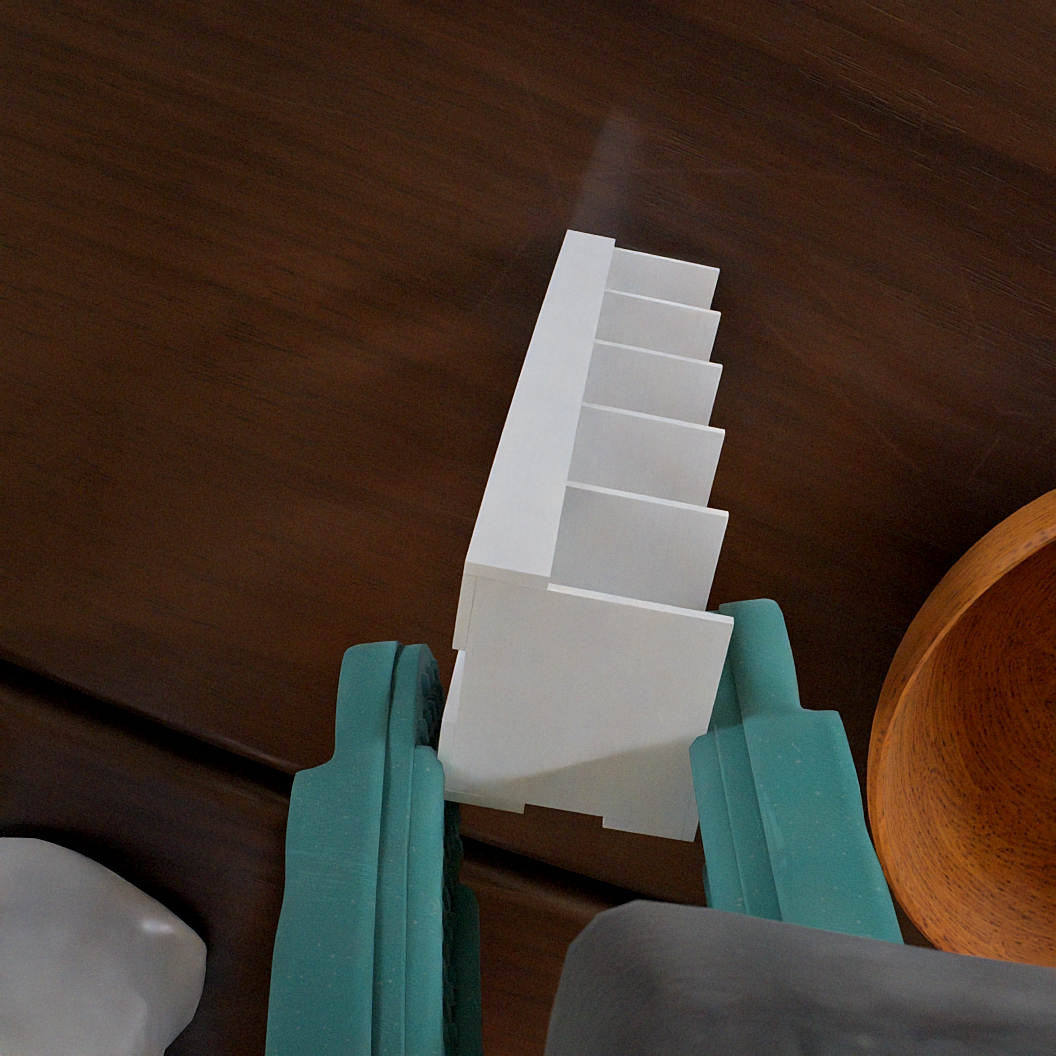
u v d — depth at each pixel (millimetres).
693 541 182
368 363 268
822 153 264
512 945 339
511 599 153
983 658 305
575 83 250
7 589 273
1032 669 316
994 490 303
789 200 268
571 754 164
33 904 286
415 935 139
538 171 257
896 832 282
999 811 316
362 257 258
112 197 241
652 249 268
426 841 150
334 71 240
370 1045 127
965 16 256
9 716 288
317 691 299
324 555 285
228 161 243
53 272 245
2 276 242
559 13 243
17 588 274
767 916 144
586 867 333
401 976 134
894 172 268
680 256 269
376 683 167
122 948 298
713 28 250
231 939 326
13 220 237
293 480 276
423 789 156
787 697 171
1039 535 249
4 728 289
